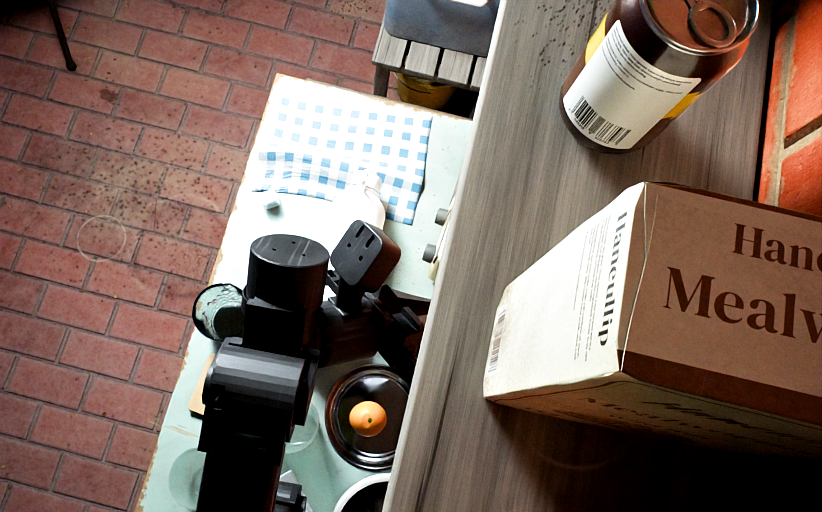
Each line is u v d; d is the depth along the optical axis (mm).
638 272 194
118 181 1933
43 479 1721
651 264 194
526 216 392
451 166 1055
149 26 2064
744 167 405
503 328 343
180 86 2017
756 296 193
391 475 361
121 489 1721
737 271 195
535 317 282
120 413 1769
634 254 196
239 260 1004
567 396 256
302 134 1056
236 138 1980
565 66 418
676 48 297
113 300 1844
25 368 1789
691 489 356
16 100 1985
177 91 2012
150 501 914
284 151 1028
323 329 537
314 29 2082
